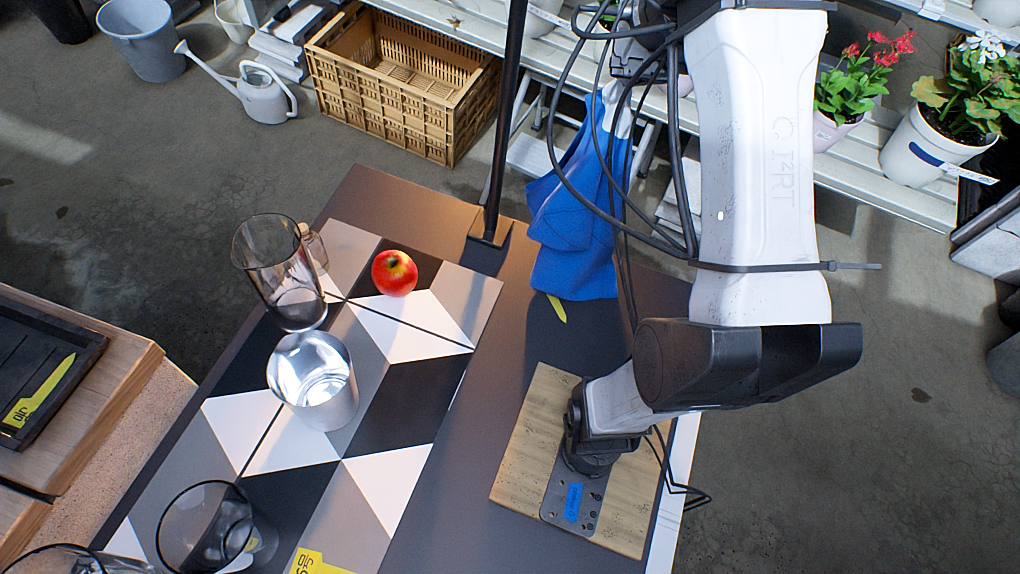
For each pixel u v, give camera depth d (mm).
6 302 648
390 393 755
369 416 737
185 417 715
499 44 1424
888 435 1579
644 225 1859
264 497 676
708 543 1389
